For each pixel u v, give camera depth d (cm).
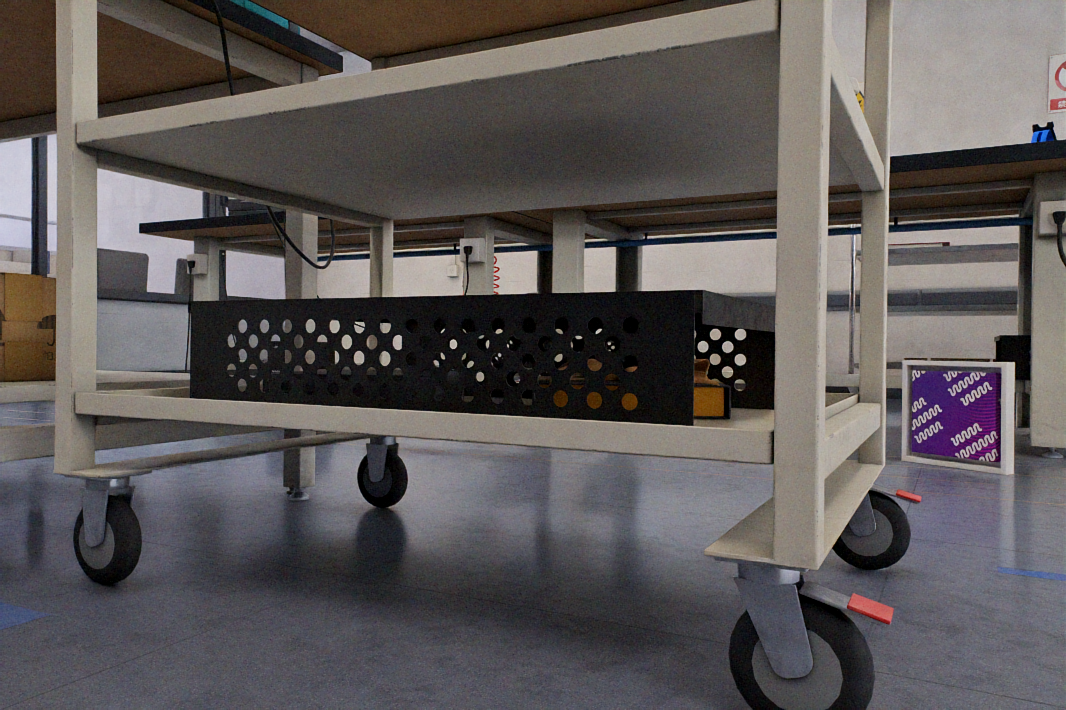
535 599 89.0
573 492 154.8
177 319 567.8
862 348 104.5
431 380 79.5
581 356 72.1
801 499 55.3
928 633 80.4
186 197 751.4
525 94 70.7
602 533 120.9
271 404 77.8
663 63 62.8
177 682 66.8
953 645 77.3
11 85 159.7
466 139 86.2
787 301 55.7
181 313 570.6
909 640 78.4
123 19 115.6
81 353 92.1
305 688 65.7
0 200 880.4
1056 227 213.5
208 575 97.3
